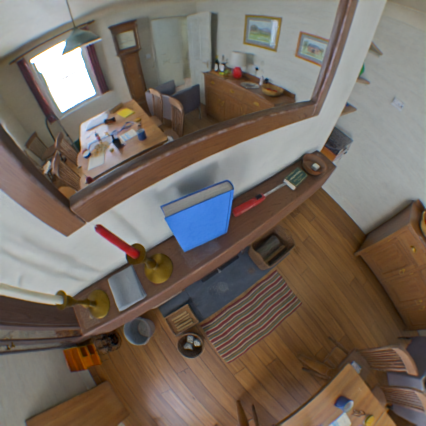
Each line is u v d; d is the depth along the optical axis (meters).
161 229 0.478
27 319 0.380
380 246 1.278
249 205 0.567
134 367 1.101
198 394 1.006
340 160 1.723
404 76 0.562
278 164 0.632
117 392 0.916
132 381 1.016
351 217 1.930
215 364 1.173
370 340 1.123
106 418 0.577
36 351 0.602
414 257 0.900
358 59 0.334
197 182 0.416
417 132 0.731
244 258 1.677
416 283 0.897
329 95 0.440
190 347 1.200
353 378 0.513
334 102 0.499
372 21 0.180
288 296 1.479
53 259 0.270
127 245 0.293
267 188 0.645
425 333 0.830
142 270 0.483
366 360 0.738
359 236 1.793
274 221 0.655
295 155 0.669
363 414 0.318
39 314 0.477
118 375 1.027
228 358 1.197
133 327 1.242
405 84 0.599
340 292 1.465
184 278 0.478
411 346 0.706
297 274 1.595
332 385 0.521
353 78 0.425
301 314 1.388
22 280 0.223
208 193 0.343
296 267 1.632
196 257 0.509
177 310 1.380
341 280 1.532
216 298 1.480
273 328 1.329
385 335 1.104
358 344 1.133
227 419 0.849
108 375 1.006
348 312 1.343
